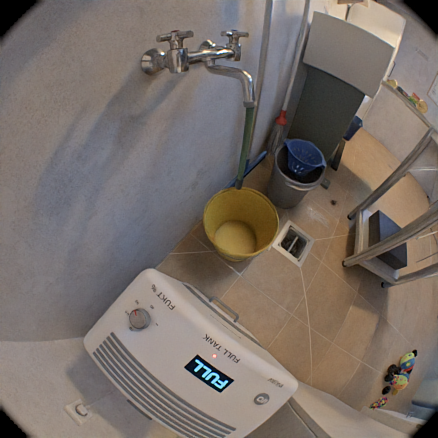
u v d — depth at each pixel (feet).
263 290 2.353
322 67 1.431
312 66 1.540
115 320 0.634
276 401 0.454
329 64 1.309
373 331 1.815
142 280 0.740
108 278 1.582
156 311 0.675
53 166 0.557
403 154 4.134
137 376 0.507
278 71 1.603
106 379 1.209
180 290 0.886
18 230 0.465
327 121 2.174
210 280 2.422
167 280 0.824
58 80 0.291
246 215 2.635
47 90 0.276
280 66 1.538
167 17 0.394
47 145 0.459
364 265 2.073
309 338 1.963
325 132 2.366
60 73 0.272
